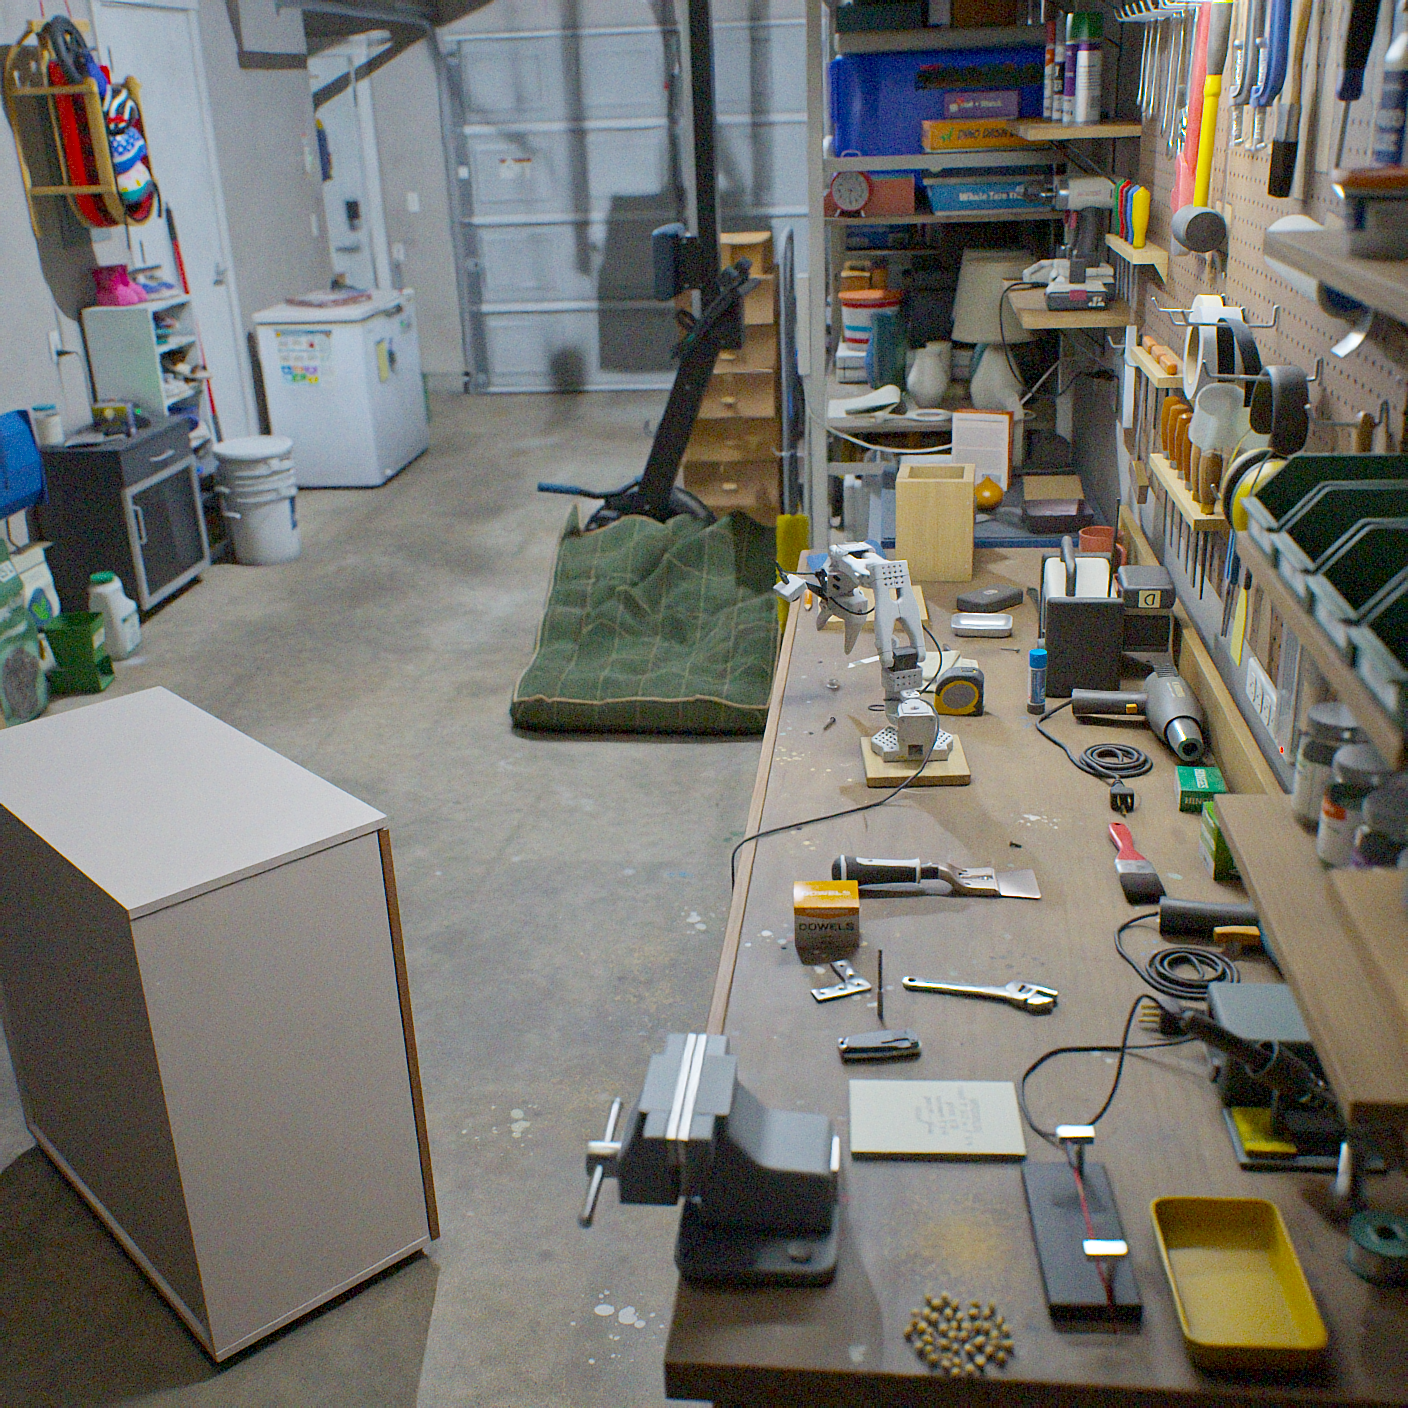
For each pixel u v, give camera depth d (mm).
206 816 2339
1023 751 2166
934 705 2301
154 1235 2481
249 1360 2402
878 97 4068
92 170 5669
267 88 7893
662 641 4973
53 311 5893
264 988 2251
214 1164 2269
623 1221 2663
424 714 4896
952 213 3711
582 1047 3153
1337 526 1209
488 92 9498
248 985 2231
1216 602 2336
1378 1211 1229
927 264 4566
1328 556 1121
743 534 5206
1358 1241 1199
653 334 9925
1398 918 809
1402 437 1344
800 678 2466
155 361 6093
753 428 5744
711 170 4925
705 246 5015
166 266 6806
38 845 2364
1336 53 1546
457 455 8424
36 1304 2533
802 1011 1581
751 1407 1194
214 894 2158
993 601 2709
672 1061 1292
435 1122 2942
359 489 7776
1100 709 2230
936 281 4411
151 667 5412
